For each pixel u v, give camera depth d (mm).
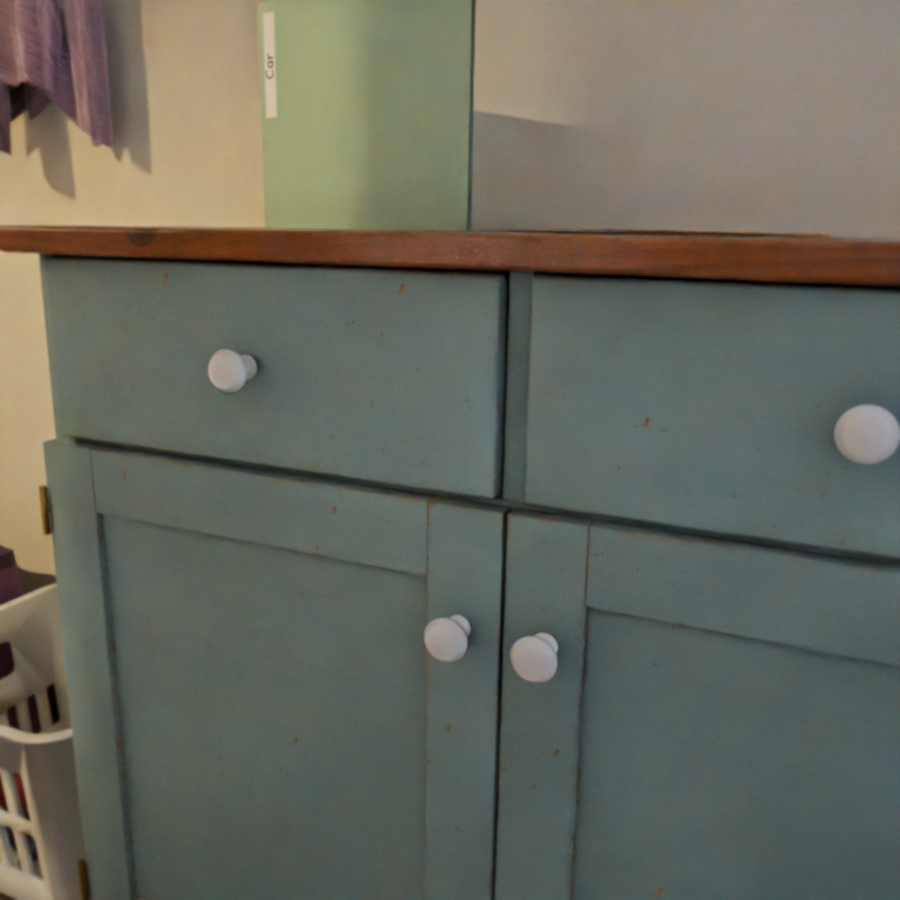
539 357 596
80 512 806
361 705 728
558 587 621
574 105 948
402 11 792
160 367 737
